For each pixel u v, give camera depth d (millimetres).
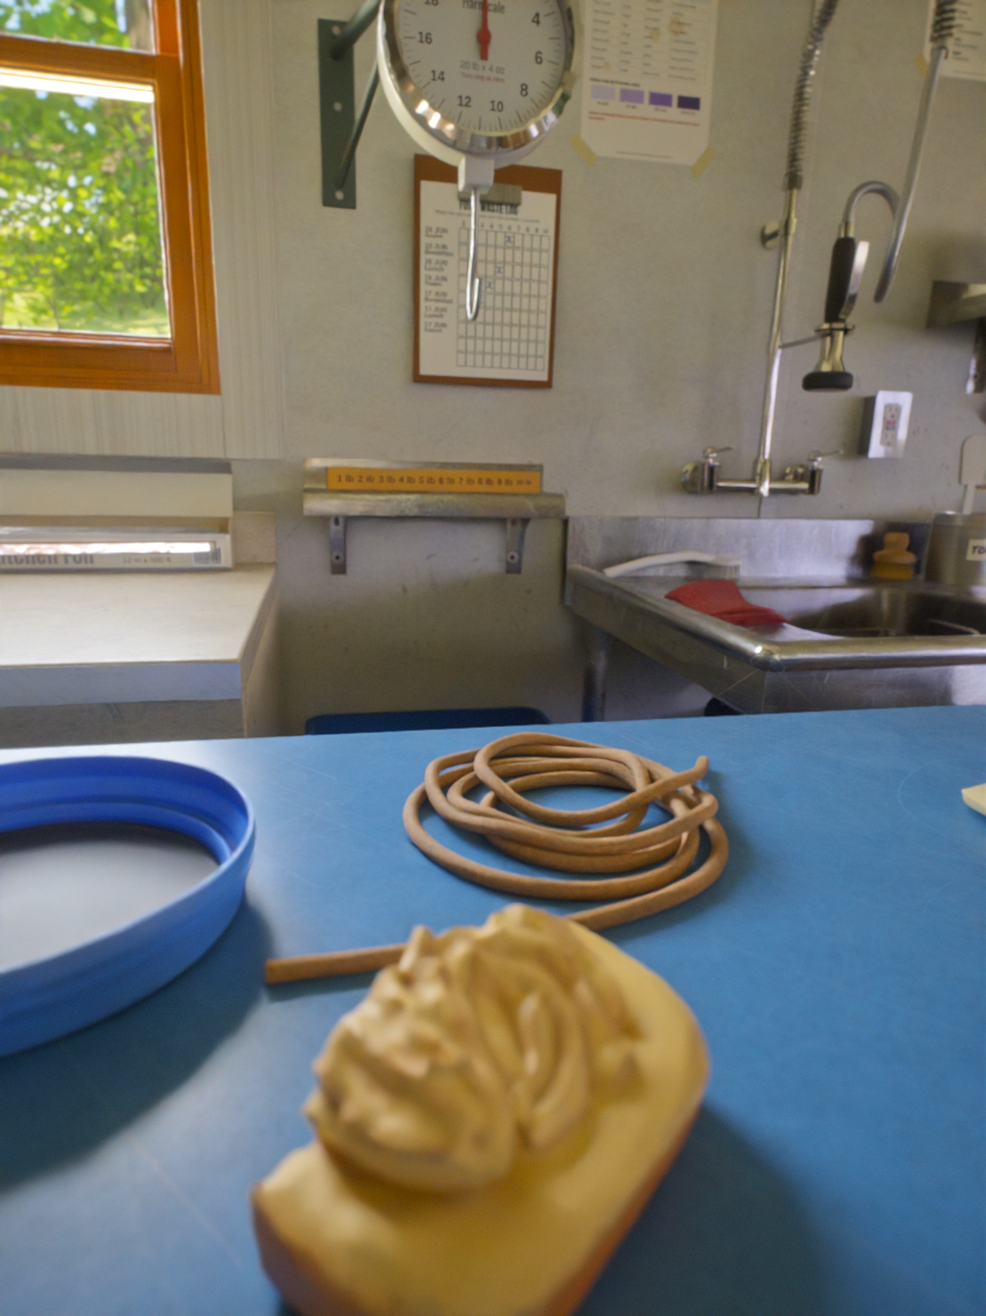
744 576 1378
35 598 875
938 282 1390
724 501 1407
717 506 1407
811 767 477
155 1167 196
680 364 1328
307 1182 160
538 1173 162
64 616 780
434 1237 148
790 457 1414
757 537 1384
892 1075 232
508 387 1277
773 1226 185
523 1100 171
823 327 1140
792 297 1337
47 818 366
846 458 1438
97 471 1168
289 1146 203
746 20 1217
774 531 1388
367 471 1159
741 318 1331
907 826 399
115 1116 211
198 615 803
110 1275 170
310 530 1265
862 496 1465
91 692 613
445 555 1323
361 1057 167
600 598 1202
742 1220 186
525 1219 152
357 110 1134
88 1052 233
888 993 269
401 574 1315
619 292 1277
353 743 498
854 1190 195
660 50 1200
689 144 1243
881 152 1313
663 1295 169
